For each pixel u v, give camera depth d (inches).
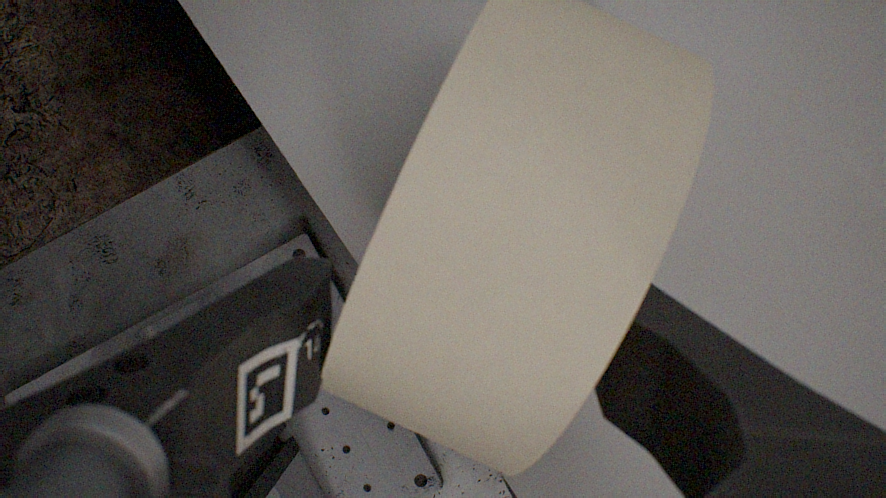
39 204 38.00
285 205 19.02
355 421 18.64
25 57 37.95
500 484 18.98
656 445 5.27
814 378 9.54
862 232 9.52
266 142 19.02
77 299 19.14
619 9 9.55
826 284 9.53
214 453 4.68
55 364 19.16
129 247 19.10
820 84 9.51
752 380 4.56
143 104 37.86
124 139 37.89
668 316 5.41
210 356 4.55
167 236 19.08
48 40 37.92
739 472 3.68
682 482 4.94
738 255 9.55
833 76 9.51
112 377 4.26
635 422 5.47
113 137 37.90
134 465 3.10
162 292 19.10
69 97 37.69
